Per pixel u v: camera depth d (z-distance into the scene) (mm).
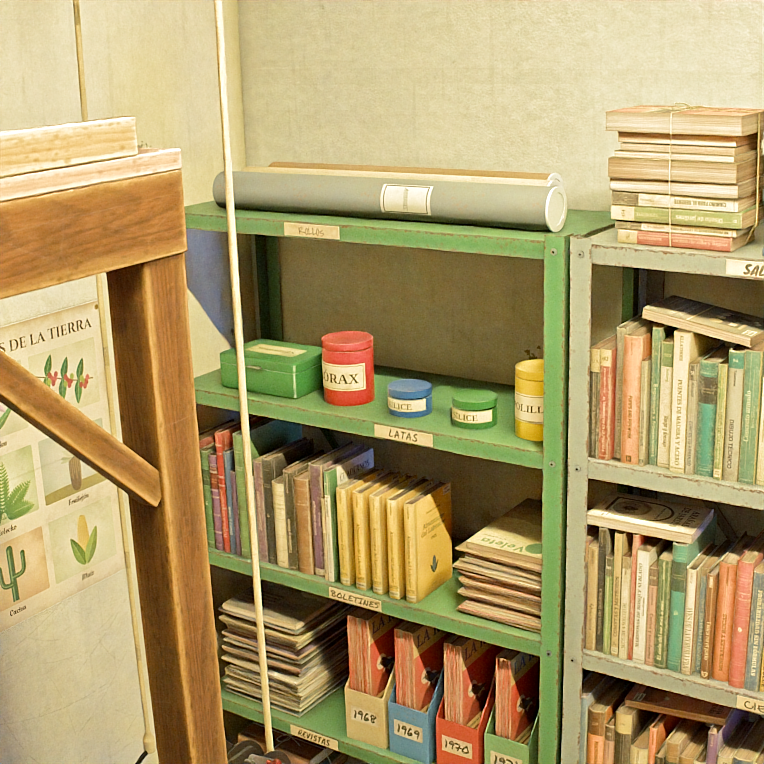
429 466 2602
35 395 1351
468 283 2431
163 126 2444
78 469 2369
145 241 1439
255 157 2654
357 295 2594
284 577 2463
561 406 1997
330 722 2563
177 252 1488
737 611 1926
